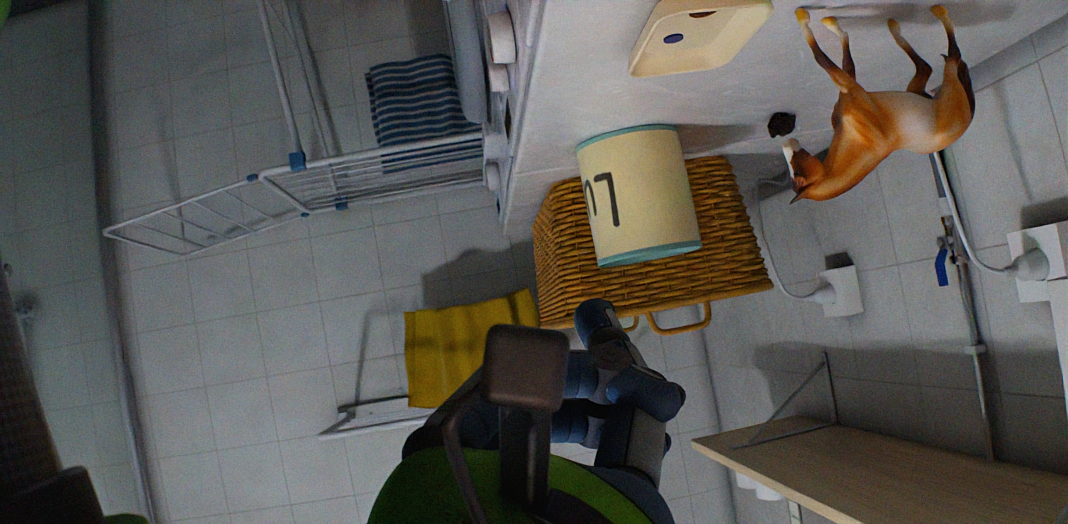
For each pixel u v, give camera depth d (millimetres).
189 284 2105
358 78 2209
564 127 781
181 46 2174
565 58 571
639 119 802
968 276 916
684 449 2177
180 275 2105
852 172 537
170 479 2041
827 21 563
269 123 2173
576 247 1049
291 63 2197
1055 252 701
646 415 244
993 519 697
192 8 2189
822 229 1328
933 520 747
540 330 153
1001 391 874
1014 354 840
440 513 182
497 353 151
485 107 1254
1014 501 729
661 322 2210
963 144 878
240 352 2098
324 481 2081
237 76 2179
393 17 2238
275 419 2087
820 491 968
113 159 2120
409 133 1812
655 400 243
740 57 638
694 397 2195
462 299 2168
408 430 2117
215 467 2057
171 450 2050
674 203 829
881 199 1106
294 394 2100
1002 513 706
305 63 2201
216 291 2110
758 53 634
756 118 889
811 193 542
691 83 696
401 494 190
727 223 1067
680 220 829
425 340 1957
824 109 896
